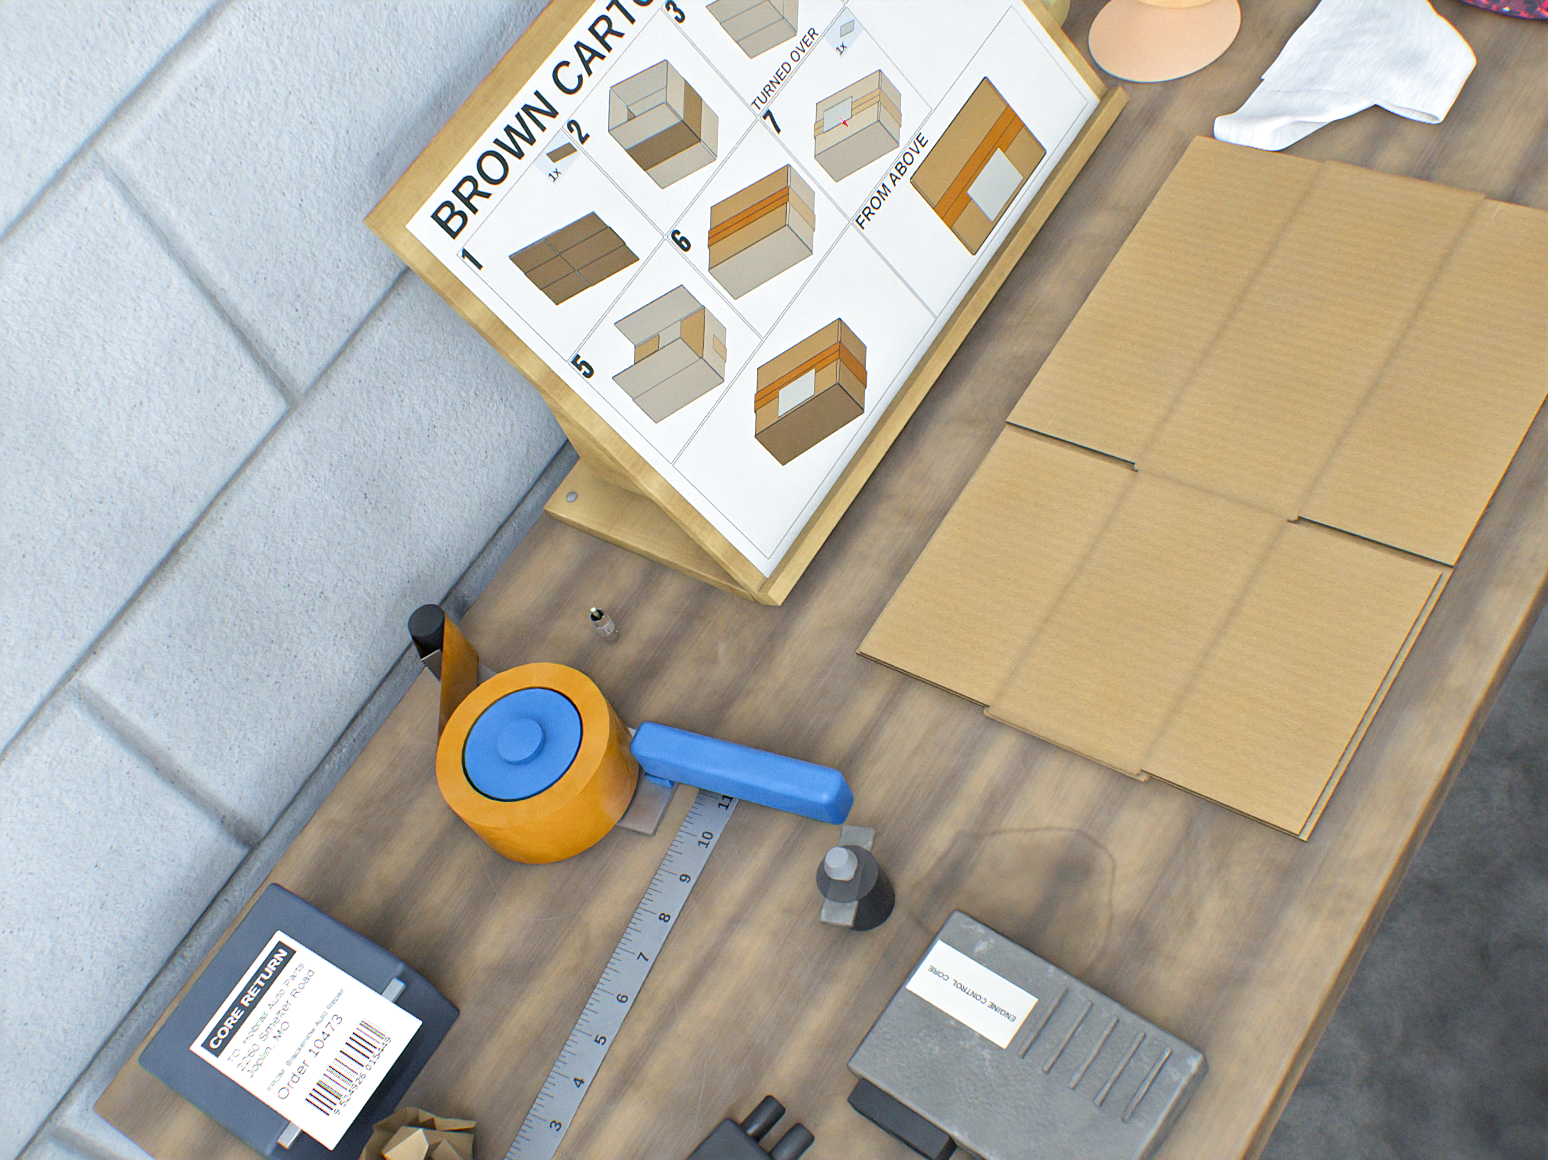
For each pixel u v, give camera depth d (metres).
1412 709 0.987
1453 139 1.188
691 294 1.109
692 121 1.108
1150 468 1.112
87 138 0.915
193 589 1.062
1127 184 1.251
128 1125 1.087
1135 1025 0.917
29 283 0.915
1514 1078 1.715
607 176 1.079
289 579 1.118
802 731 1.094
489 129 1.039
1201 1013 0.933
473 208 1.035
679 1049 1.008
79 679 1.022
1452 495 1.041
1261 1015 0.924
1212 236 1.195
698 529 1.115
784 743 1.093
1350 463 1.072
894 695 1.088
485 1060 1.040
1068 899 0.987
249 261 1.016
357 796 1.167
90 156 0.922
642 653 1.160
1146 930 0.965
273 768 1.160
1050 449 1.142
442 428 1.179
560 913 1.077
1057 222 1.252
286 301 1.046
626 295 1.086
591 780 1.056
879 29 1.179
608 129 1.078
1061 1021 0.930
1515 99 1.190
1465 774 1.886
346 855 1.145
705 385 1.116
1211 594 1.053
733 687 1.126
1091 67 1.322
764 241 1.136
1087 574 1.085
